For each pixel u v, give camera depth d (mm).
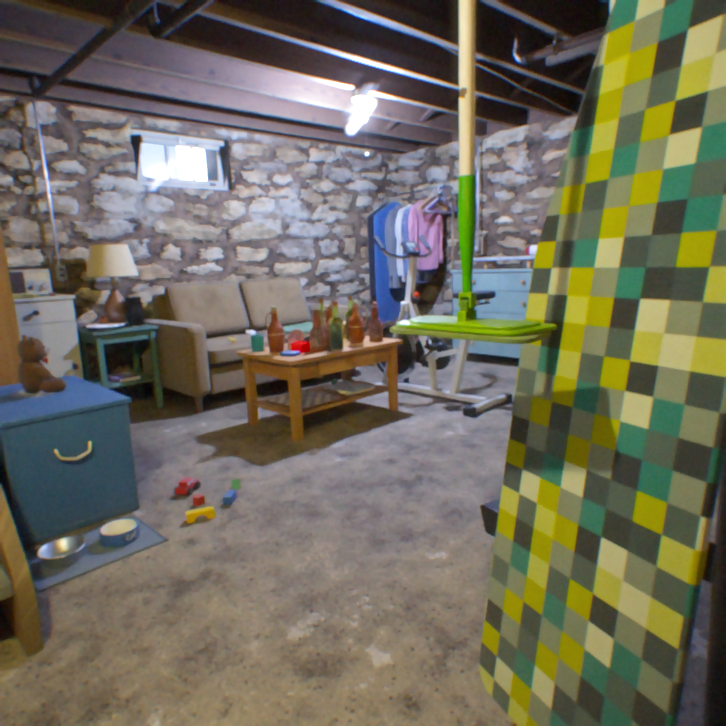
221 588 1707
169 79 3577
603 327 873
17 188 3606
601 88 899
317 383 4468
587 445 891
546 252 989
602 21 3100
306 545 1939
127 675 1368
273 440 3088
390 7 2581
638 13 846
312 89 3844
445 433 3086
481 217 5323
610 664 840
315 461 2739
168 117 4202
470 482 2413
